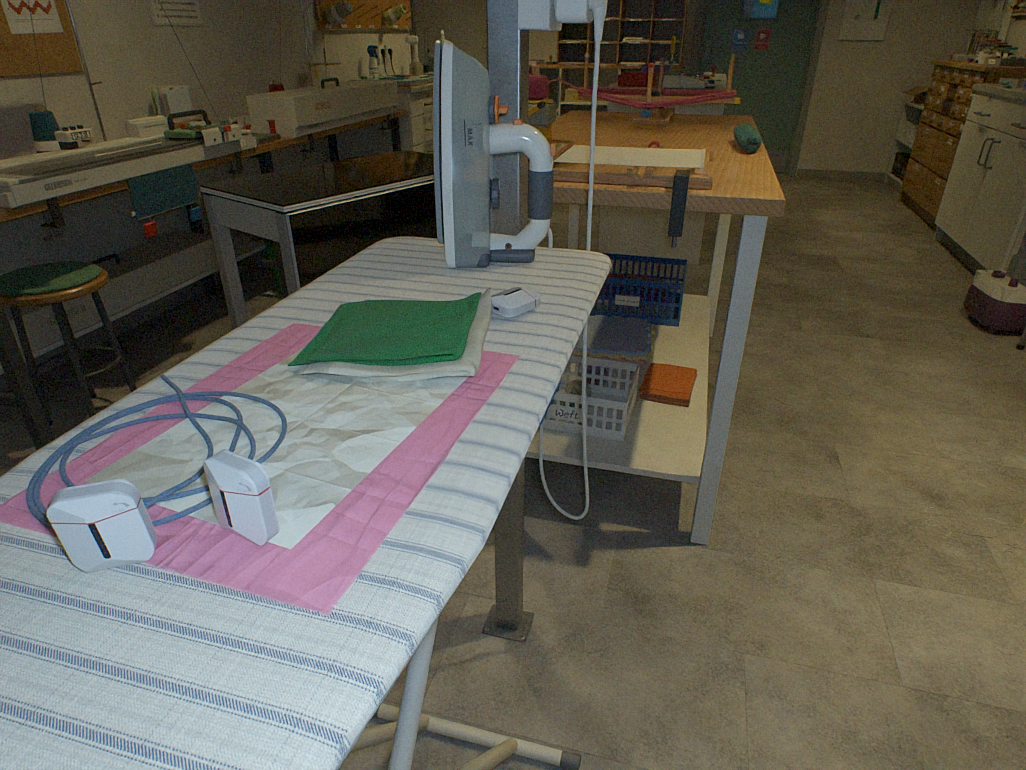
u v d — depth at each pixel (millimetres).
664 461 1688
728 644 1402
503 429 521
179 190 2292
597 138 1926
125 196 2775
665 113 2354
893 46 5320
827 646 1398
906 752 1192
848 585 1552
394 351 612
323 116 3084
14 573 381
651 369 2086
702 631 1432
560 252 935
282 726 297
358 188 1825
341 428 517
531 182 849
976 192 3535
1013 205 3104
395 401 555
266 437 506
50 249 2479
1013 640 1412
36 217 2411
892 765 1171
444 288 804
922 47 5273
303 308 745
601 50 5887
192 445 496
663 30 5688
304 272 1732
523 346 656
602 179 1345
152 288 2626
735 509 1798
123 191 2762
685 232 3626
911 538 1696
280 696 310
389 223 1915
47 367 2522
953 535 1706
